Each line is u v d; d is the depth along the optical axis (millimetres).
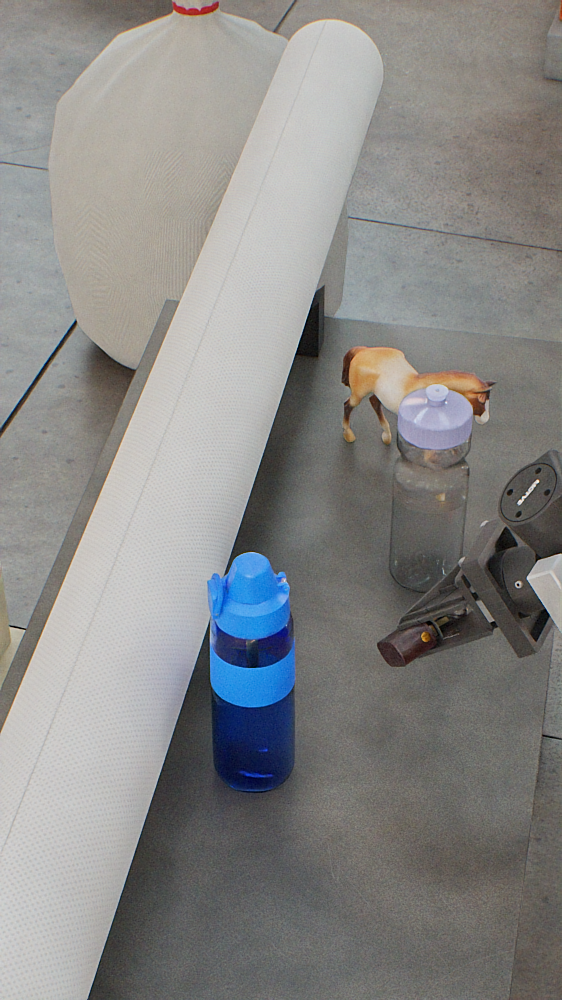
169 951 1560
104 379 3191
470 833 1661
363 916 1591
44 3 4242
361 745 1737
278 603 1553
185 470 1761
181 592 1666
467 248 3520
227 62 2884
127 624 1605
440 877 1624
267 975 1544
